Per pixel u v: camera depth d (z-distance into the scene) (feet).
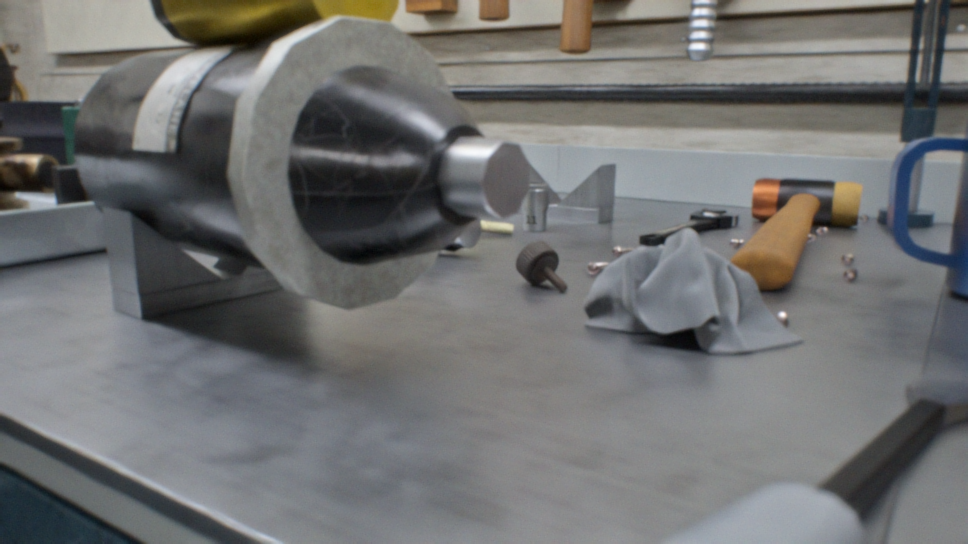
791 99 2.355
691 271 1.008
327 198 0.854
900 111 2.252
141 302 1.113
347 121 0.840
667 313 1.015
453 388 0.859
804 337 1.065
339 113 0.849
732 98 2.456
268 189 0.849
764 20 2.411
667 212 2.326
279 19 0.946
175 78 1.009
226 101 0.904
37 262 1.507
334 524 0.578
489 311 1.183
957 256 1.286
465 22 2.972
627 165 2.661
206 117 0.922
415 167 0.818
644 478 0.655
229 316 1.139
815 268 1.529
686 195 2.560
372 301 1.001
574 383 0.878
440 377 0.893
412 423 0.763
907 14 2.191
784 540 0.441
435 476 0.655
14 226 1.432
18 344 0.998
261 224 0.849
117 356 0.955
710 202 2.518
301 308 1.188
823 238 1.886
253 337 1.038
